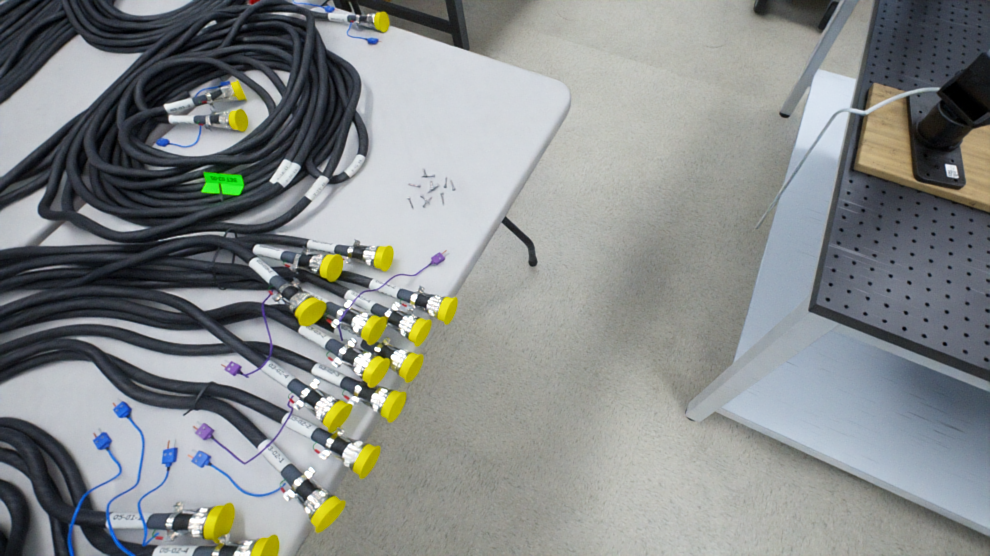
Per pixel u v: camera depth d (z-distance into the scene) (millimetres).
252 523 699
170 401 770
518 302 1656
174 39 1229
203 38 1176
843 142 940
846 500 1342
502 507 1348
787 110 2025
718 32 2346
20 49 1202
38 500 687
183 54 1135
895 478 1161
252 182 991
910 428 1216
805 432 1216
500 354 1566
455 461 1409
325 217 964
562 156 1976
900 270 731
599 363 1546
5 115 1123
